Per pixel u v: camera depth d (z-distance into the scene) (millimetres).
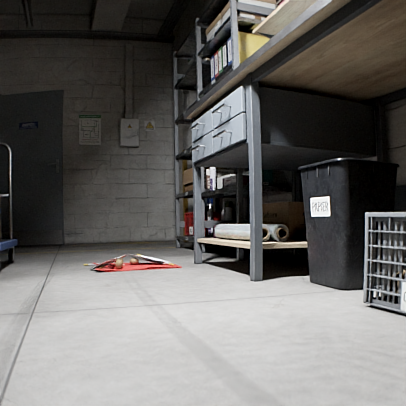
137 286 1576
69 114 5138
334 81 1599
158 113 5473
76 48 5041
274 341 813
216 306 1174
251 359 708
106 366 683
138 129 5306
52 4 4613
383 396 518
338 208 1347
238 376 629
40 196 4976
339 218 1350
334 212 1371
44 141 4895
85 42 5063
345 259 1364
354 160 1294
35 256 3274
